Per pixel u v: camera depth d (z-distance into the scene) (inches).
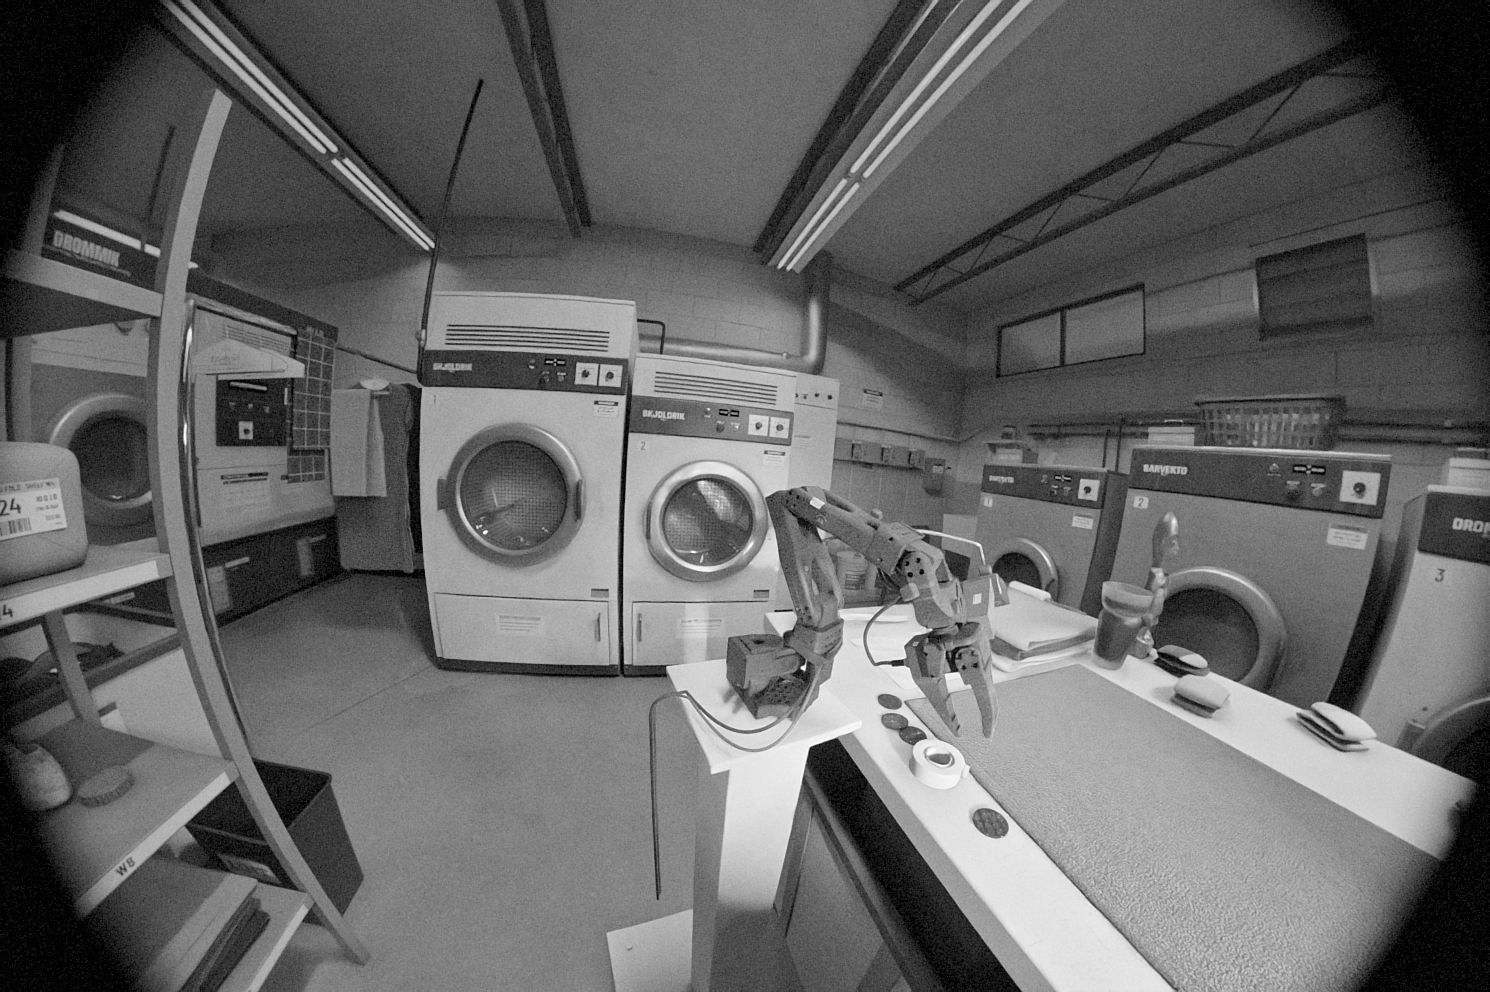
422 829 30.31
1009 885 7.39
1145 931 4.88
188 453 21.63
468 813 34.49
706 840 16.28
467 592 60.90
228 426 50.24
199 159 7.20
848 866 15.01
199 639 11.04
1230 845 6.16
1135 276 74.00
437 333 52.79
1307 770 7.57
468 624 61.11
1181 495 41.23
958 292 125.21
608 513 65.84
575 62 44.82
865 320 130.42
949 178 69.03
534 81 40.48
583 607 66.51
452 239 90.38
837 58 43.92
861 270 122.75
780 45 42.57
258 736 32.08
